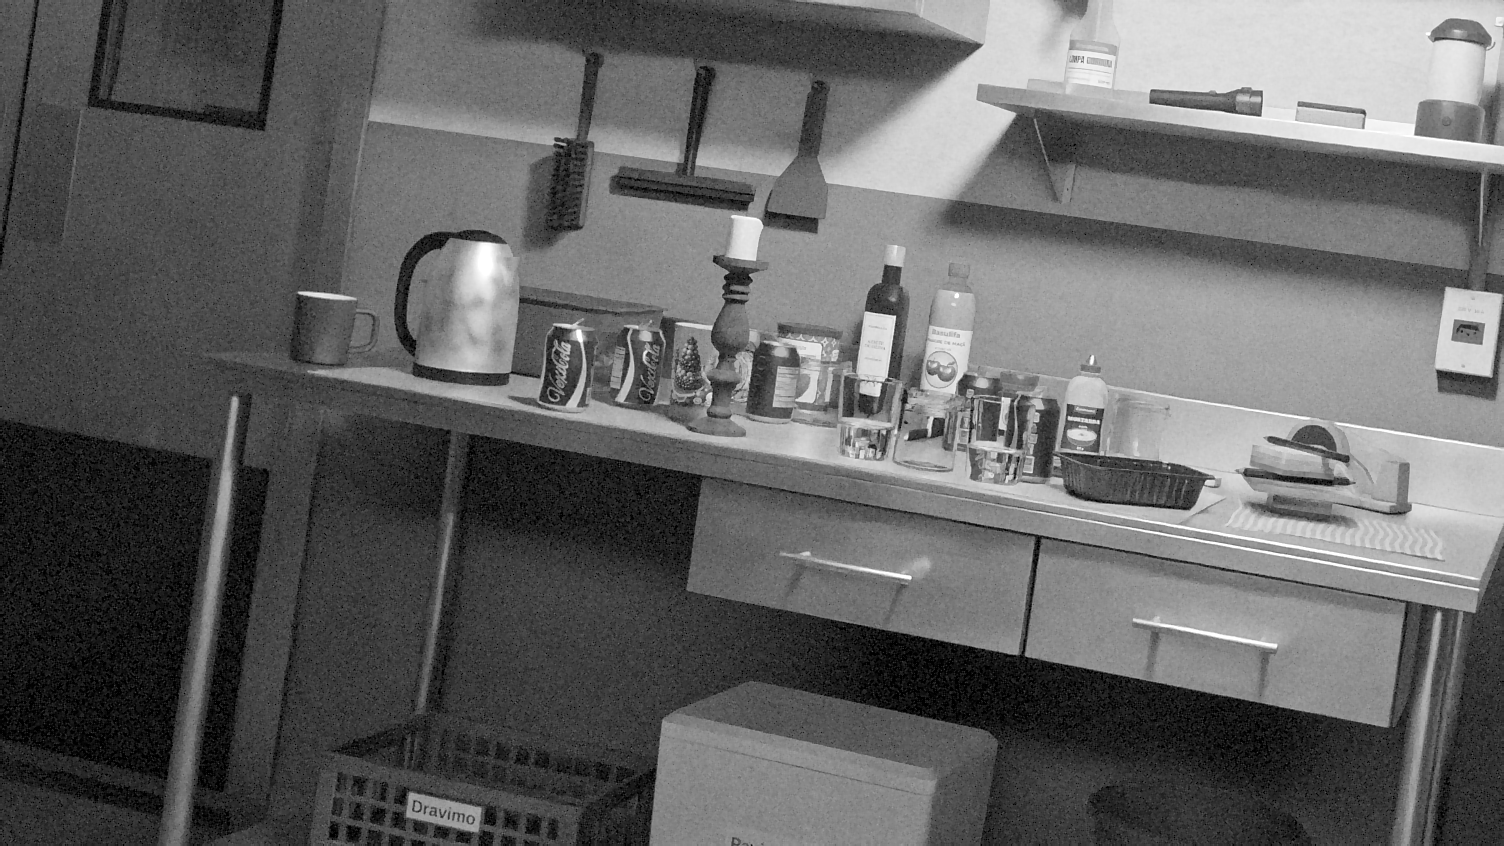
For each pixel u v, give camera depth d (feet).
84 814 11.543
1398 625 7.671
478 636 11.221
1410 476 9.853
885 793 8.832
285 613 11.487
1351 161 10.116
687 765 9.107
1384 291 10.048
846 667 10.675
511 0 11.328
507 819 10.296
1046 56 10.535
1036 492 8.217
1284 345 10.162
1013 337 10.518
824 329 10.218
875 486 8.189
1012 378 9.936
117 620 11.957
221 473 9.078
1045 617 8.017
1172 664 7.882
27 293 12.230
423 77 11.448
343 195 11.501
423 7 11.466
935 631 8.129
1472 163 9.282
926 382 9.976
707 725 9.106
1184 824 9.386
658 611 10.956
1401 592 7.648
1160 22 10.390
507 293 9.320
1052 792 10.369
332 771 9.478
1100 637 7.958
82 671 12.003
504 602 11.189
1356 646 7.708
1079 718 10.350
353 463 11.460
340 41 11.757
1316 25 10.188
